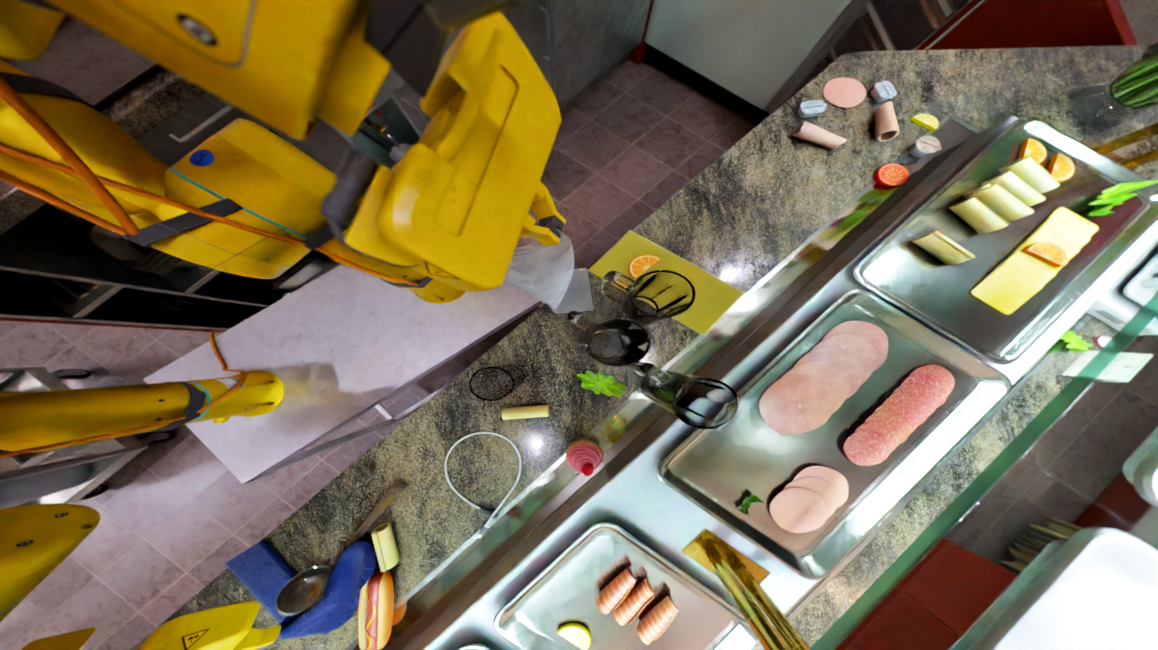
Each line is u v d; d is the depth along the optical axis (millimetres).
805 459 386
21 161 190
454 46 130
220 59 77
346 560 410
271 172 250
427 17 78
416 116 973
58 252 739
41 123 166
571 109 1481
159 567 1252
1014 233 419
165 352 1350
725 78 1345
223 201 242
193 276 906
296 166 256
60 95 196
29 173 196
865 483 383
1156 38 1387
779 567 373
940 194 424
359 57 91
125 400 421
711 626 365
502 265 163
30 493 1013
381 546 399
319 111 106
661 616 347
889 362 400
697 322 455
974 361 385
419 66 94
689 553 372
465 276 145
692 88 1493
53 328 1361
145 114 566
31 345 1353
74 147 198
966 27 738
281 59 78
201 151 235
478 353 1350
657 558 359
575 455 389
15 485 986
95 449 1158
